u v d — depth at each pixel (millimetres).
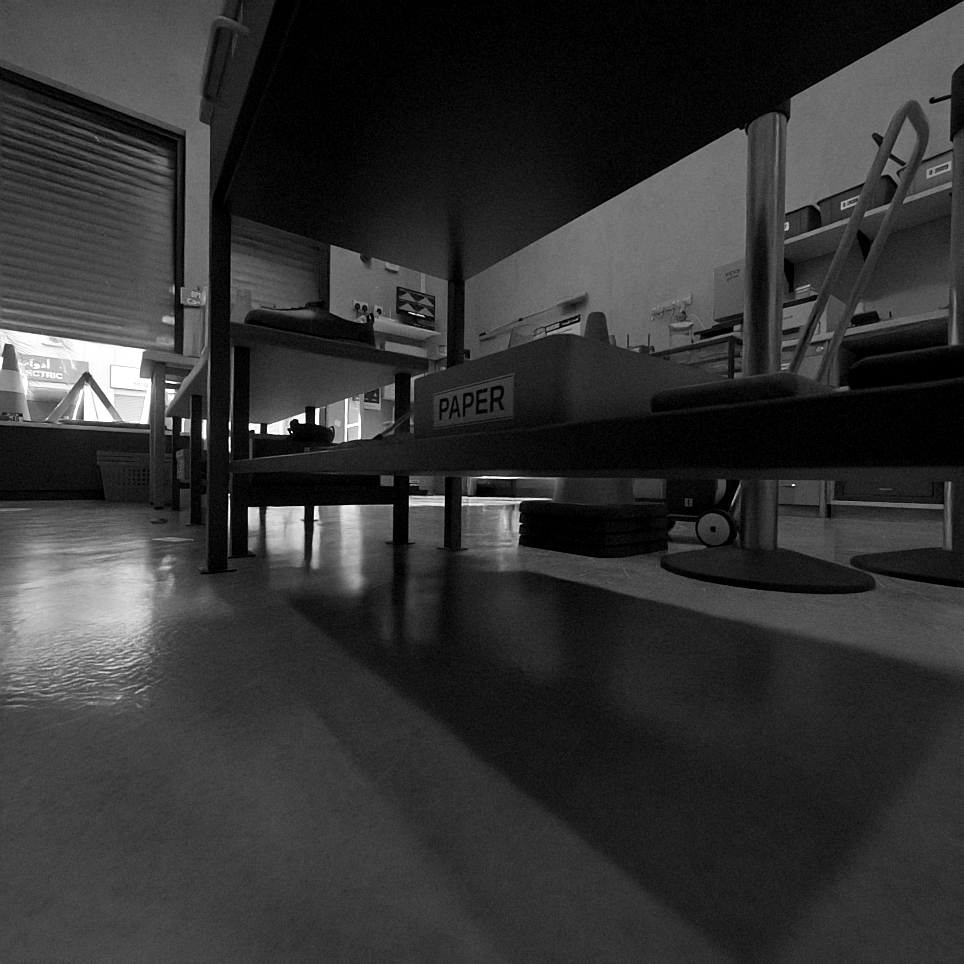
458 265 1000
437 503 3108
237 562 905
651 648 474
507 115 586
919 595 721
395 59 510
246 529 973
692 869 204
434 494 4878
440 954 166
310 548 1095
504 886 194
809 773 273
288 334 967
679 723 327
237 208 800
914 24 462
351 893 190
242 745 292
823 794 255
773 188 852
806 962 165
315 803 242
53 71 3197
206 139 3734
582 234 4155
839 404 122
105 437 2945
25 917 177
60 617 545
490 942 171
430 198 762
